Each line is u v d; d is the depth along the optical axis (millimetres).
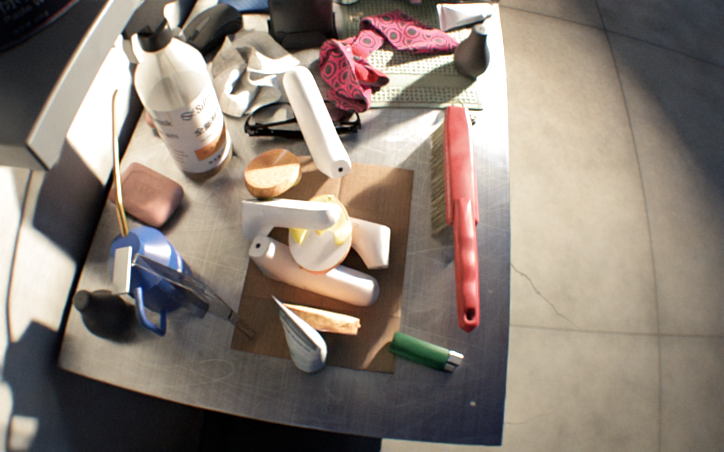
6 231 397
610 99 1856
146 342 498
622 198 1636
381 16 701
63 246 507
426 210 582
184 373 485
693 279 1492
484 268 550
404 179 596
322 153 563
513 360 1370
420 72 680
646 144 1758
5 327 400
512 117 1780
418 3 712
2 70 159
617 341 1394
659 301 1455
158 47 411
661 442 1234
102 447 607
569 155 1712
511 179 1654
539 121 1778
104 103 559
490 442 461
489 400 482
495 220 579
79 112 505
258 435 1255
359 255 550
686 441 1230
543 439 1258
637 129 1791
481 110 655
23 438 423
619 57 1985
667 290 1473
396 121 641
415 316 523
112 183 612
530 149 1716
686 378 1327
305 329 348
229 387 481
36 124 147
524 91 1845
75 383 540
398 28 700
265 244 503
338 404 478
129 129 638
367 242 519
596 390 1323
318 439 1257
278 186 535
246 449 1234
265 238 507
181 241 555
